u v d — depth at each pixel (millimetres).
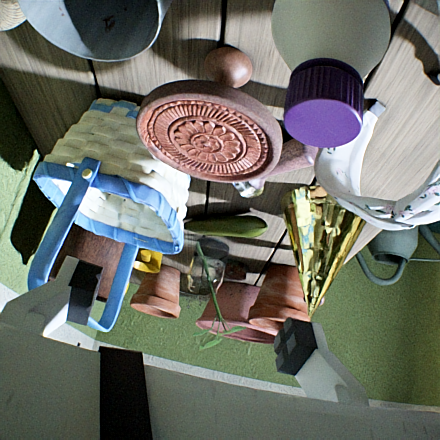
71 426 87
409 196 278
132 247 549
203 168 368
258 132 302
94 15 255
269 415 109
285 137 454
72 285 138
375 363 1241
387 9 176
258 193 479
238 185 462
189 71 392
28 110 512
